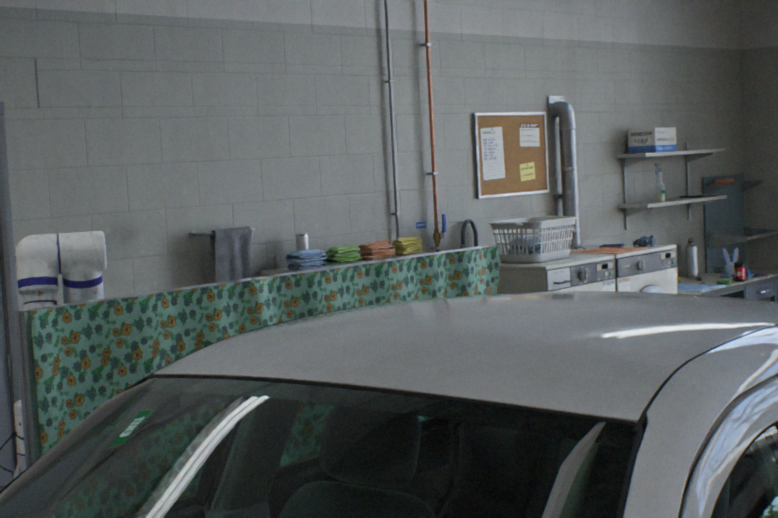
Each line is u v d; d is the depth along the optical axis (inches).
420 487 153.01
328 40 272.06
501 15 315.92
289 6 263.71
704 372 90.56
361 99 279.70
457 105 303.89
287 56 263.41
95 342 132.20
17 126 217.85
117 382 134.11
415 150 292.94
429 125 296.44
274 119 261.00
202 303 142.30
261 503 130.95
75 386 130.38
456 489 158.99
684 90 381.48
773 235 396.89
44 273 173.41
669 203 356.64
